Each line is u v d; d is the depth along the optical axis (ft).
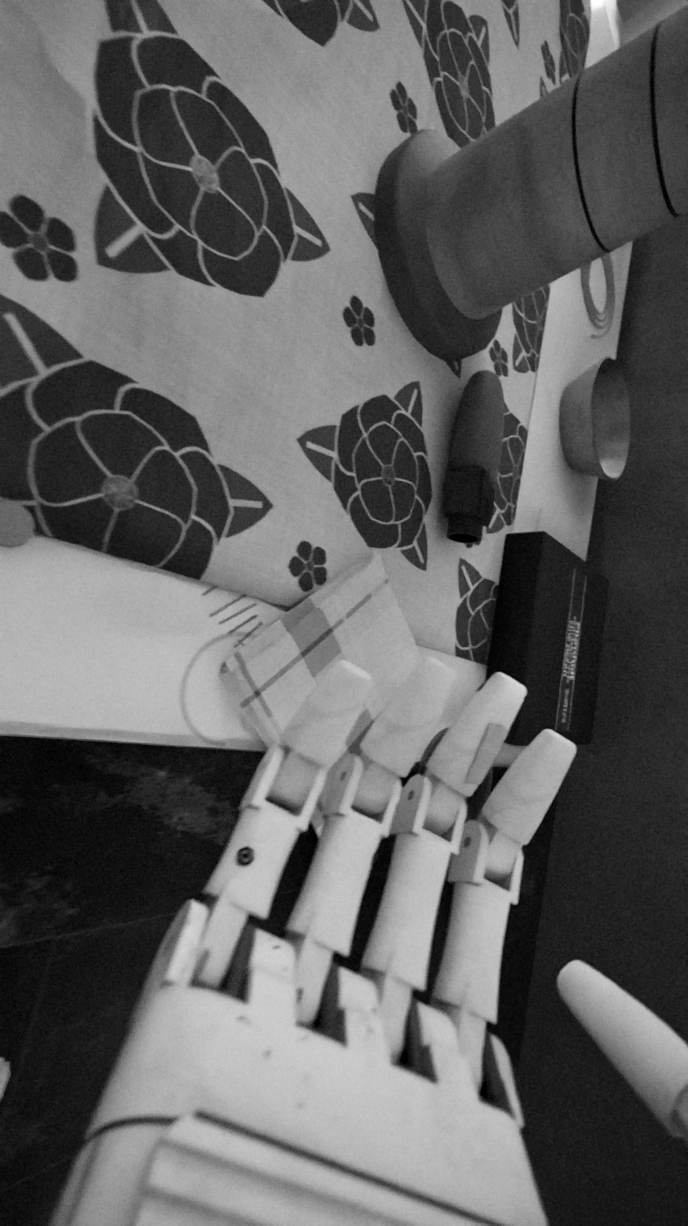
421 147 0.741
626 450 1.409
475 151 0.688
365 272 0.739
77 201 0.462
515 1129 0.292
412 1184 0.232
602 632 1.330
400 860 0.382
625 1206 1.097
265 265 0.613
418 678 0.390
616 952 1.229
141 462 0.515
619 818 1.301
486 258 0.723
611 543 1.506
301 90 0.640
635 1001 0.325
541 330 1.178
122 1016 0.521
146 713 0.536
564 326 1.279
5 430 0.430
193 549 0.560
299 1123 0.227
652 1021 0.310
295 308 0.649
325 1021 0.291
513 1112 0.306
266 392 0.623
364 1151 0.232
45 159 0.442
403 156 0.719
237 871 0.320
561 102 0.605
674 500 1.414
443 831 0.409
